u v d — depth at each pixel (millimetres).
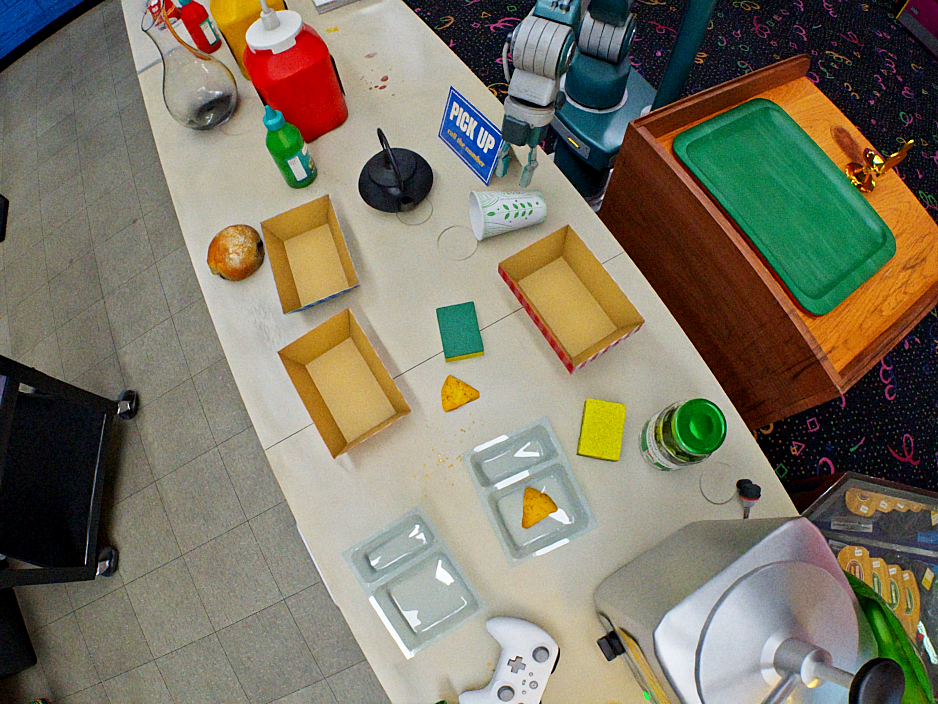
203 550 1661
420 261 811
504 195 761
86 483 1564
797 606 367
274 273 776
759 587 379
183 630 1575
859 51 2216
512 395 735
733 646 365
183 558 1655
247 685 1507
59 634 1578
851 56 2201
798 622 362
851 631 355
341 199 861
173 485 1740
